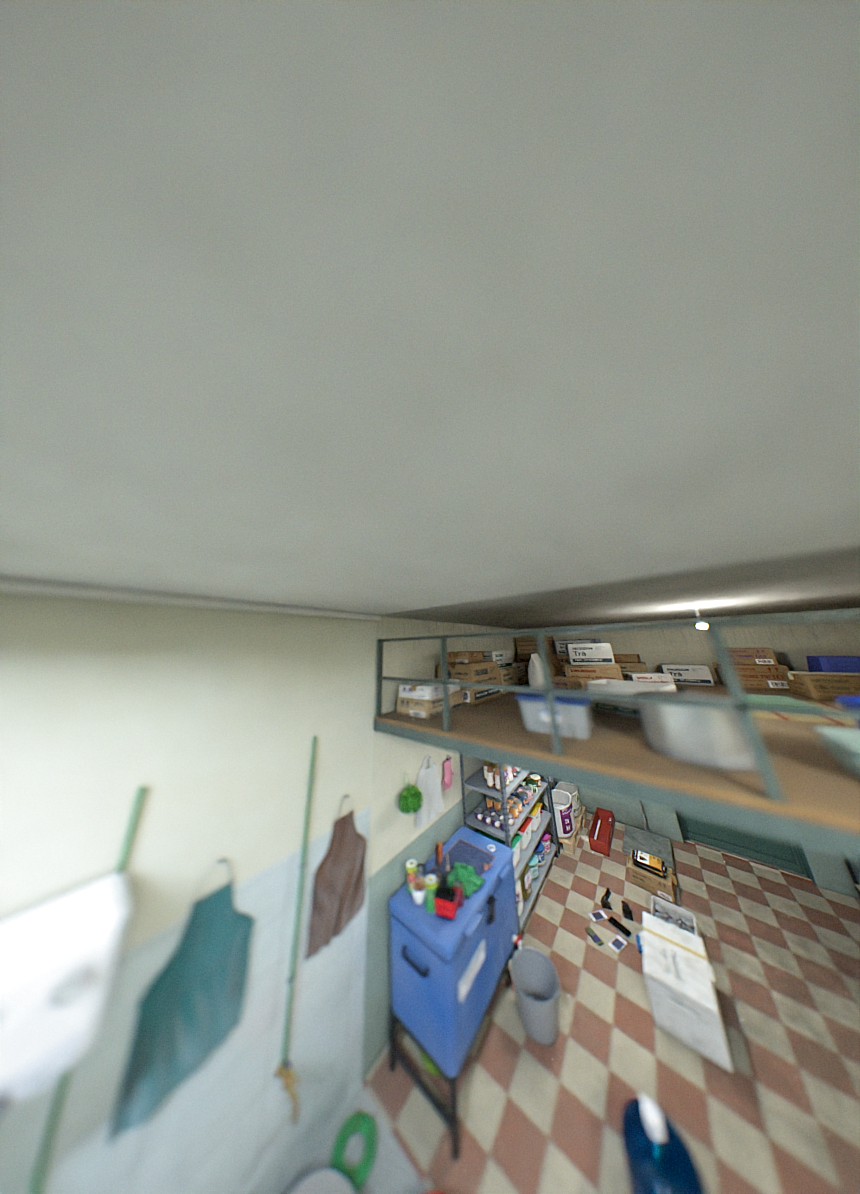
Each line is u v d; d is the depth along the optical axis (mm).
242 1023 1093
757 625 2944
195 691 1209
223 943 1079
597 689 1905
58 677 940
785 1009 1596
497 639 3813
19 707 870
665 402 298
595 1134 1207
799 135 142
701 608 2277
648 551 793
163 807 1059
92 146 140
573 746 1262
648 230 173
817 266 192
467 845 2052
